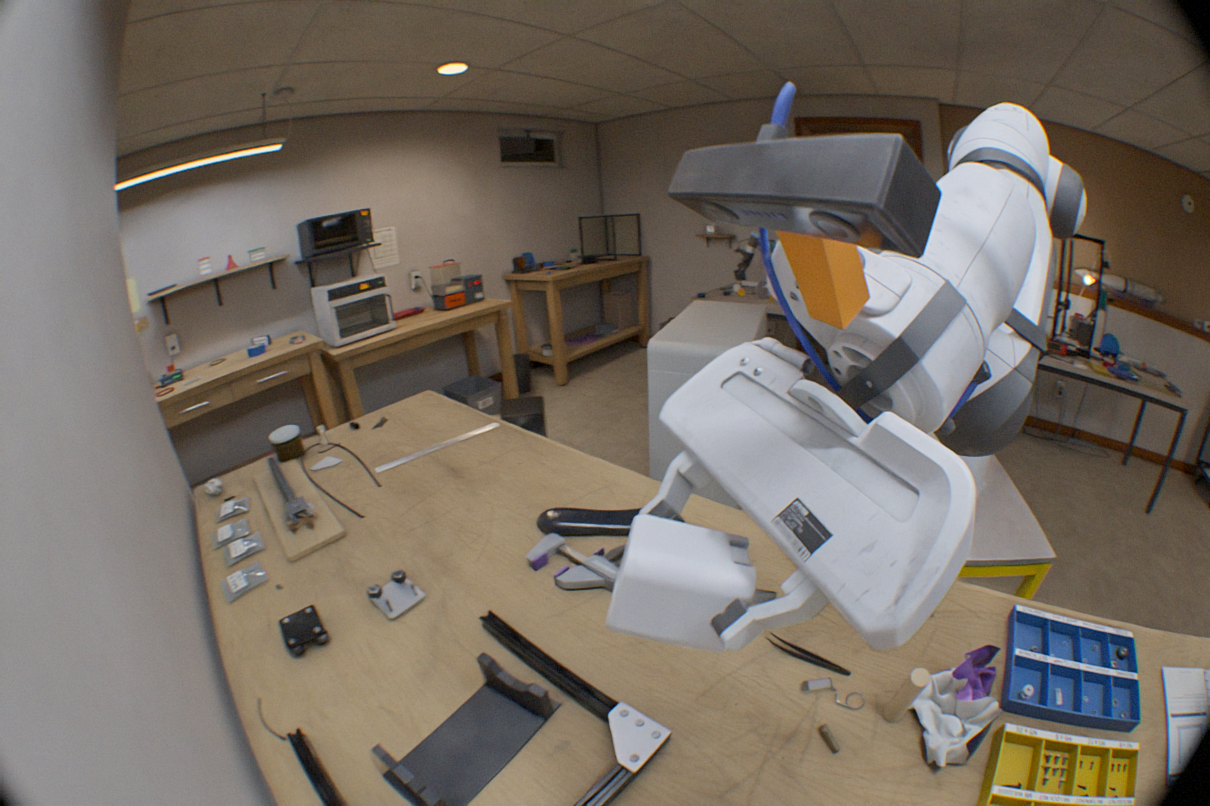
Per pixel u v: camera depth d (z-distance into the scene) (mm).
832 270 154
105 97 376
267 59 1217
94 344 377
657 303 4376
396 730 371
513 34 1676
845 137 104
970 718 252
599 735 374
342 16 1113
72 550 176
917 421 195
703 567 193
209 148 1760
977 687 278
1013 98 1427
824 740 317
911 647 388
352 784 295
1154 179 857
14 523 102
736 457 219
